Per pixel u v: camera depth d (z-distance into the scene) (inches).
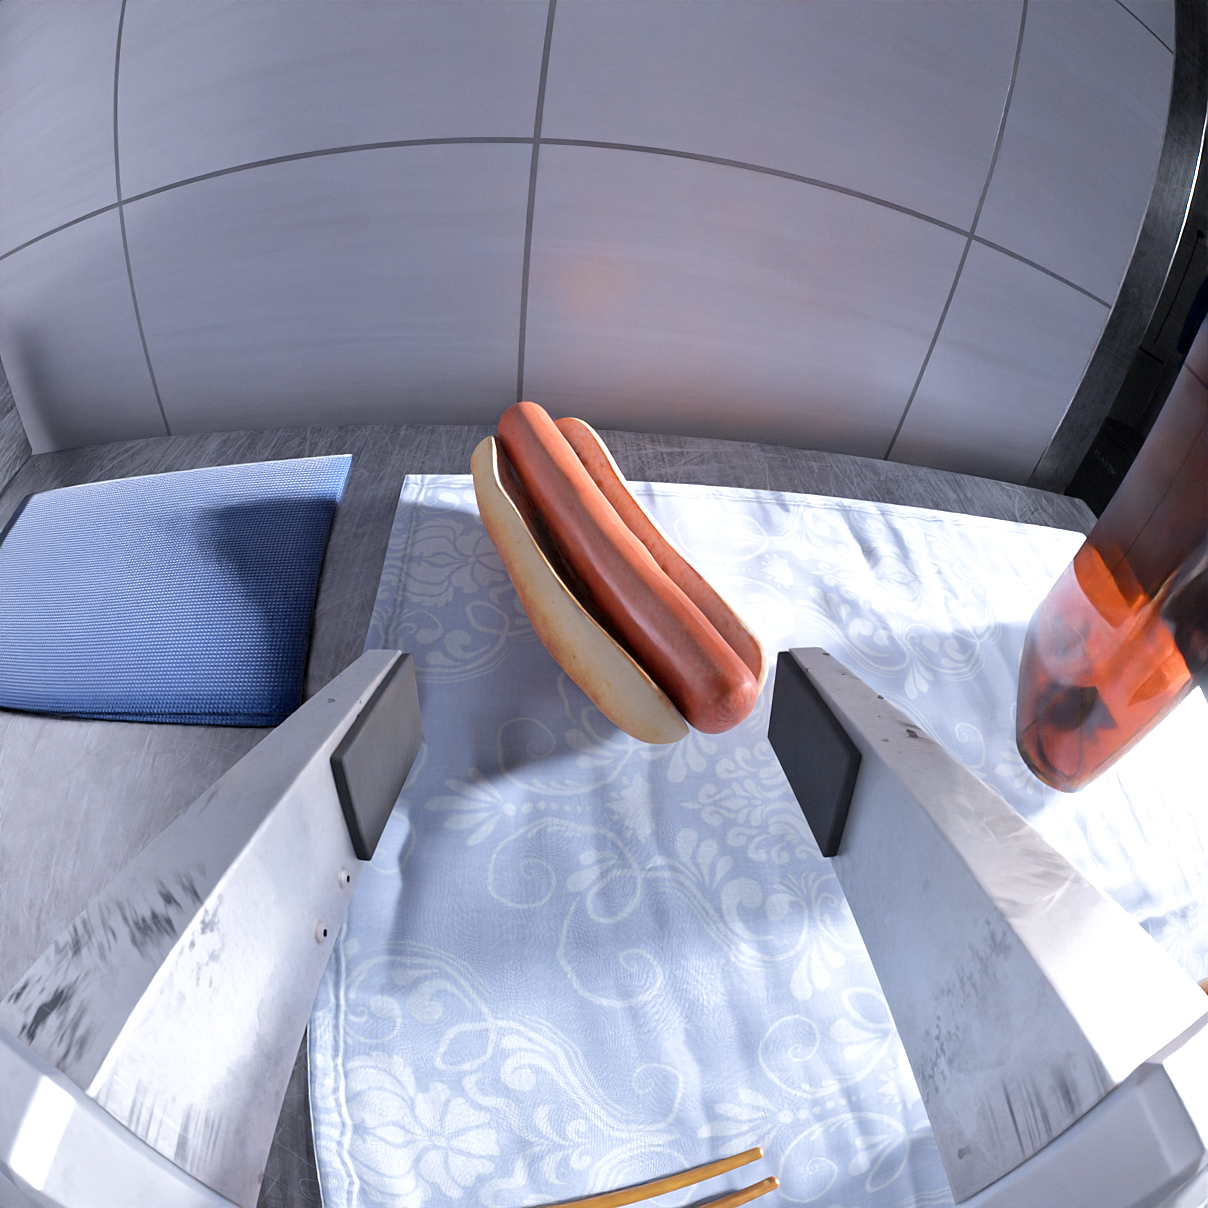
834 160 7.53
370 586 7.55
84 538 7.27
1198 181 41.70
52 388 8.65
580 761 6.27
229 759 5.65
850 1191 3.19
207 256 7.74
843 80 6.36
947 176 7.46
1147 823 6.02
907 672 7.55
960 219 8.07
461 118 6.86
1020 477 12.73
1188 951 4.45
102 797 4.92
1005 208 7.72
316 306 8.98
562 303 9.54
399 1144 3.37
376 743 3.01
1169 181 5.92
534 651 7.15
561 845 5.62
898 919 2.07
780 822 6.00
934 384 10.86
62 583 6.61
